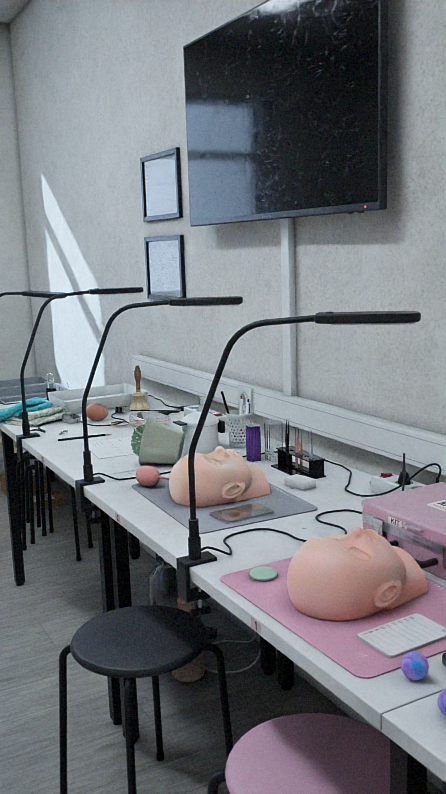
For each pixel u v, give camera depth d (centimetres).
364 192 179.9
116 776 200.6
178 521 167.7
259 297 241.3
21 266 470.9
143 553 347.5
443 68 165.1
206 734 216.7
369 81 174.0
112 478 199.5
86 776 201.0
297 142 200.6
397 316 129.1
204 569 142.7
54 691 240.6
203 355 279.7
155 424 210.7
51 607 297.7
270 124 210.5
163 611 189.0
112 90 324.9
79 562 340.0
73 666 254.7
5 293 285.4
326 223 207.1
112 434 250.4
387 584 122.4
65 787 185.7
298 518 167.6
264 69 210.0
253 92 216.0
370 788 125.4
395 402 191.1
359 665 107.9
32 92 423.4
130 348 341.1
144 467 191.9
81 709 230.6
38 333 469.8
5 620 288.4
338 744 136.8
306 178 199.0
